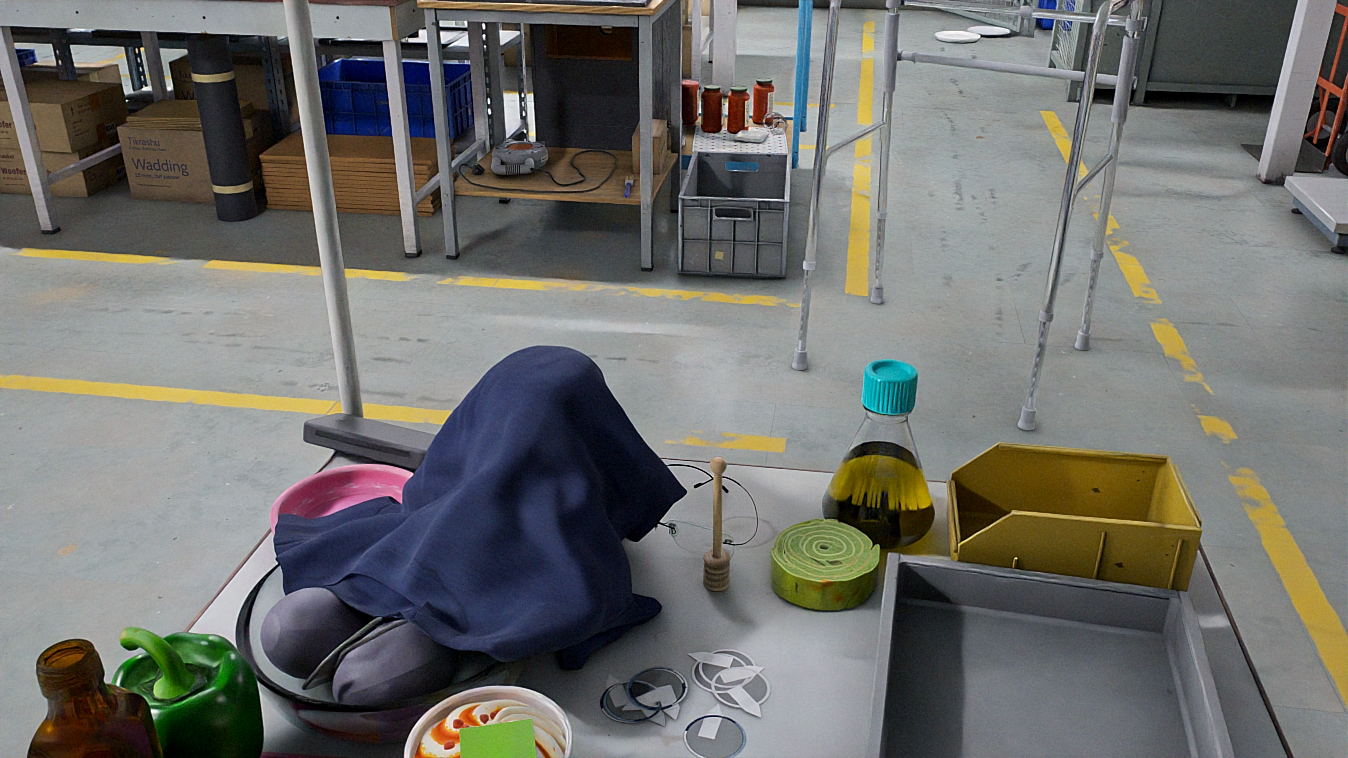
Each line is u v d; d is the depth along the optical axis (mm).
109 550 2193
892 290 3383
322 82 4308
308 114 952
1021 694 761
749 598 857
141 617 2015
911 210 4044
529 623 731
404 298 3304
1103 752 715
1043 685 769
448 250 3575
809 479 1007
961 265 3569
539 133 4068
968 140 4883
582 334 3091
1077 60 5427
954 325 3160
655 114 4123
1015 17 7668
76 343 3019
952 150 4741
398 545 785
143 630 658
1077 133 2384
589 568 769
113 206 4024
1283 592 2101
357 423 1043
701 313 3222
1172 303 3309
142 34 4204
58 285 3374
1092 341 3073
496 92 3906
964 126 5092
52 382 2817
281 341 3038
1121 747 719
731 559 901
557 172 3690
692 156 3741
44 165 4077
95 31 4336
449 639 706
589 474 795
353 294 3328
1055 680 773
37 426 2621
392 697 702
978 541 841
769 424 2653
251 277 3440
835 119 5188
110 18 3383
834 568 844
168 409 2698
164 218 3914
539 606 747
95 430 2606
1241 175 4451
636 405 2731
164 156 4006
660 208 4045
